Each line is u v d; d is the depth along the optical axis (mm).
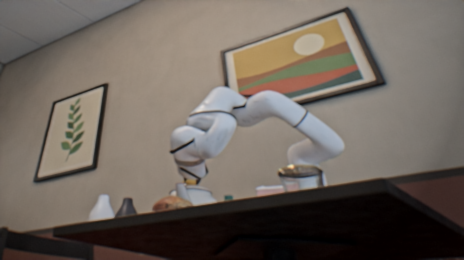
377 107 1584
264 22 2231
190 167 1054
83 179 2310
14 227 2405
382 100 1589
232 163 1808
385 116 1545
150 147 2157
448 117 1419
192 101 2184
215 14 2524
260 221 837
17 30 3526
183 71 2374
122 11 3238
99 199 1095
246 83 2025
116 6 3236
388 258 1158
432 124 1434
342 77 1737
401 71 1616
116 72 2767
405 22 1736
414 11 1743
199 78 2260
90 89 2784
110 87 2702
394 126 1504
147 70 2580
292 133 1727
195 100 2175
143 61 2664
